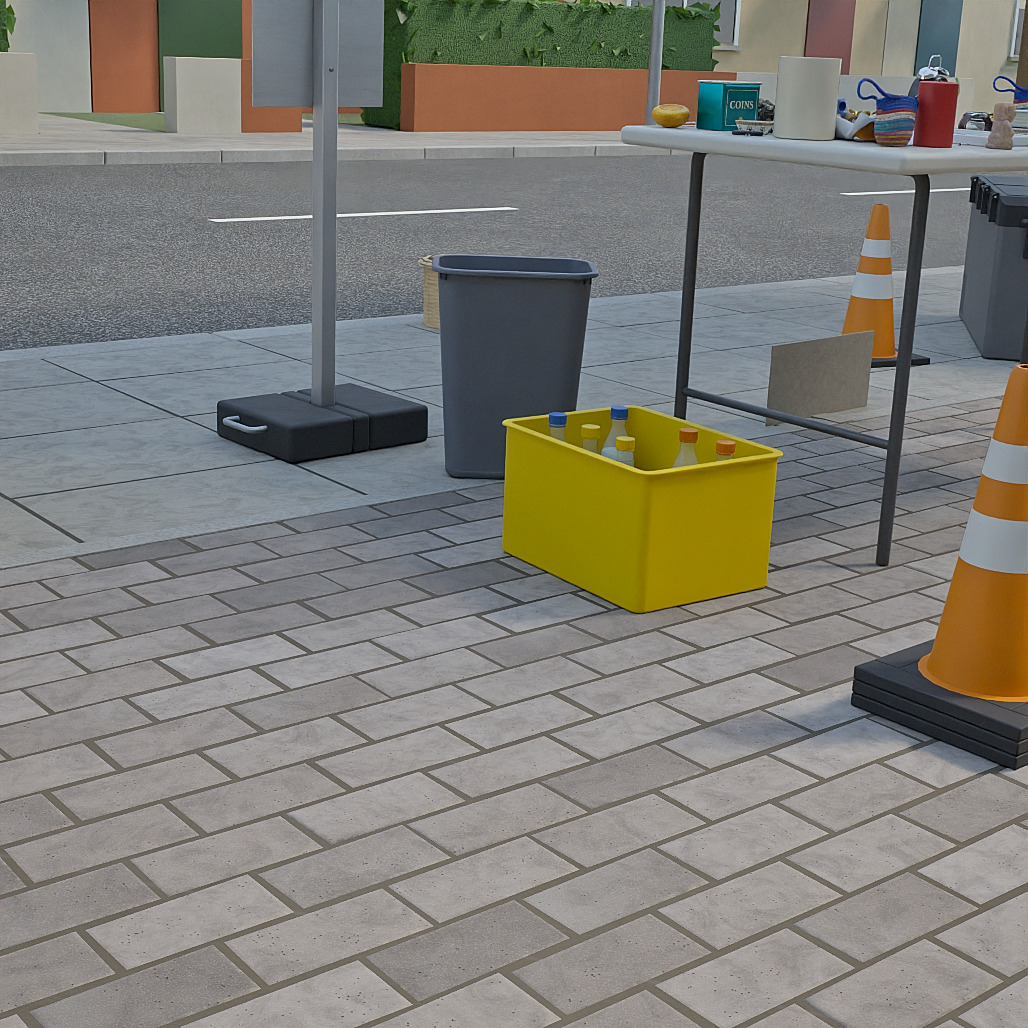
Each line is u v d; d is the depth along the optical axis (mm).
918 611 2742
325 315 3615
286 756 2099
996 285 4955
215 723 2188
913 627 2664
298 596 2686
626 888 1808
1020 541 2198
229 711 2232
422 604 2677
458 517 3167
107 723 2174
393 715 2239
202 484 3312
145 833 1885
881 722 2285
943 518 3292
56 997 1566
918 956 1695
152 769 2048
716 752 2165
